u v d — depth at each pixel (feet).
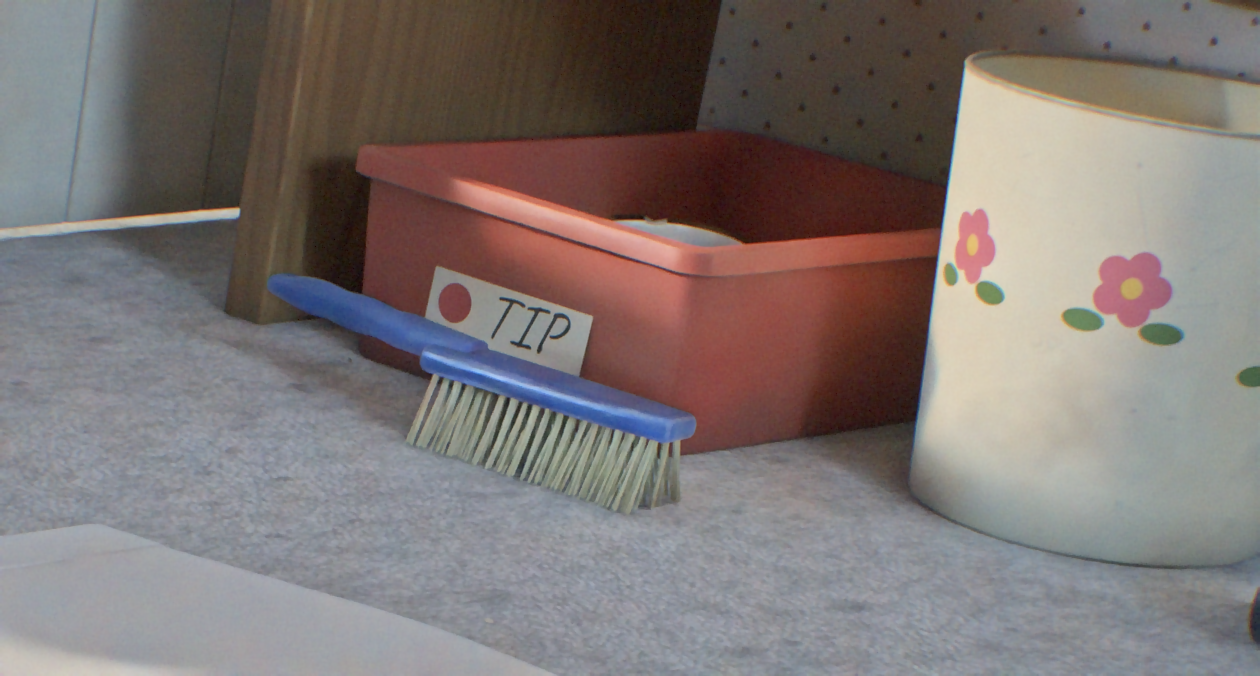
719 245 6.832
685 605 5.576
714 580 5.732
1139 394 6.026
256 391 6.498
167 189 7.753
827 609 5.664
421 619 5.315
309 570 5.475
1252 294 5.955
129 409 6.249
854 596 5.756
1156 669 5.599
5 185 7.361
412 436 6.275
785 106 7.890
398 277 6.743
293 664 4.974
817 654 5.424
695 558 5.841
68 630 4.971
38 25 7.264
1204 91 6.556
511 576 5.595
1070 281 5.989
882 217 7.311
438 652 5.115
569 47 7.402
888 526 6.206
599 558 5.762
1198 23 7.204
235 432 6.200
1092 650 5.651
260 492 5.856
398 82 7.037
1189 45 7.226
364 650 5.081
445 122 7.192
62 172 7.478
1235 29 7.154
